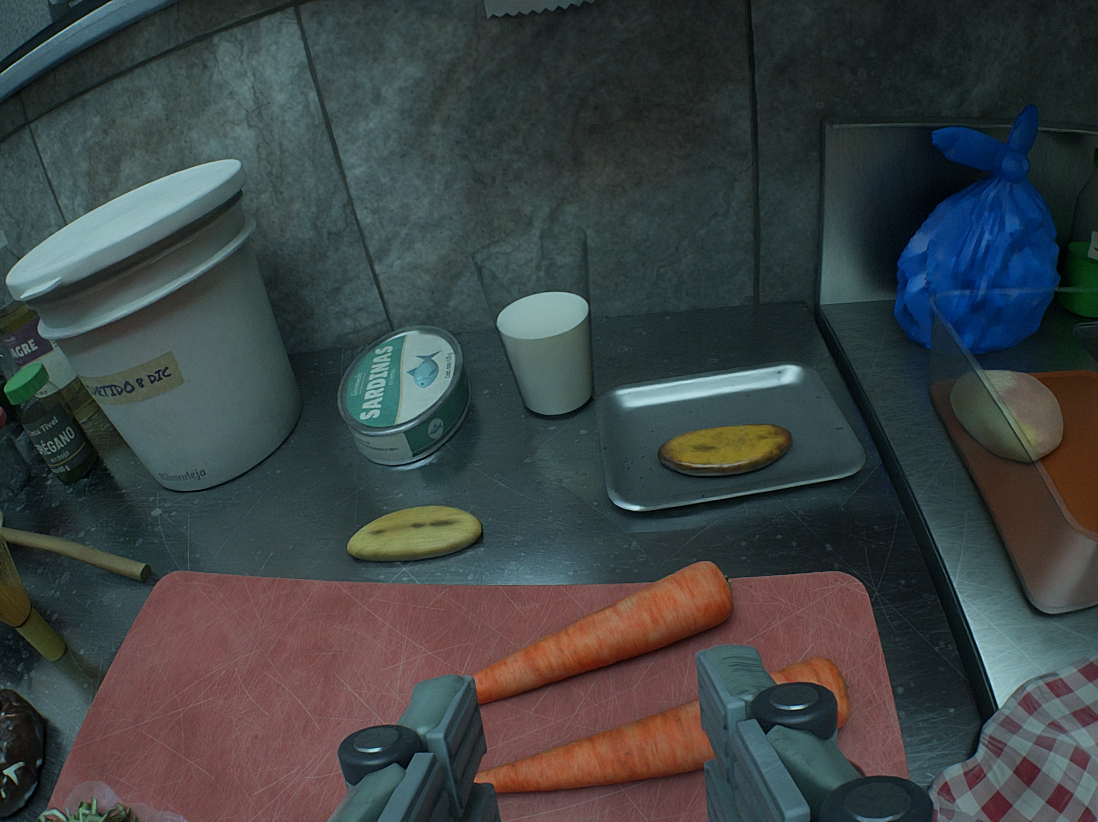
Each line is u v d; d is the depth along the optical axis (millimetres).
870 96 452
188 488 465
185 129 493
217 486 471
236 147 505
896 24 413
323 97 478
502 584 360
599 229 543
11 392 438
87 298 346
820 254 528
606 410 458
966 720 242
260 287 470
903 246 512
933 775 226
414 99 480
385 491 439
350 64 461
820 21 421
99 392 400
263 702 295
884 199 488
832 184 485
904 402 430
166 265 369
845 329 516
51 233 556
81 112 475
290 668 312
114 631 356
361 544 387
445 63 461
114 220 389
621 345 545
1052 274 415
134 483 491
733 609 307
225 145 503
